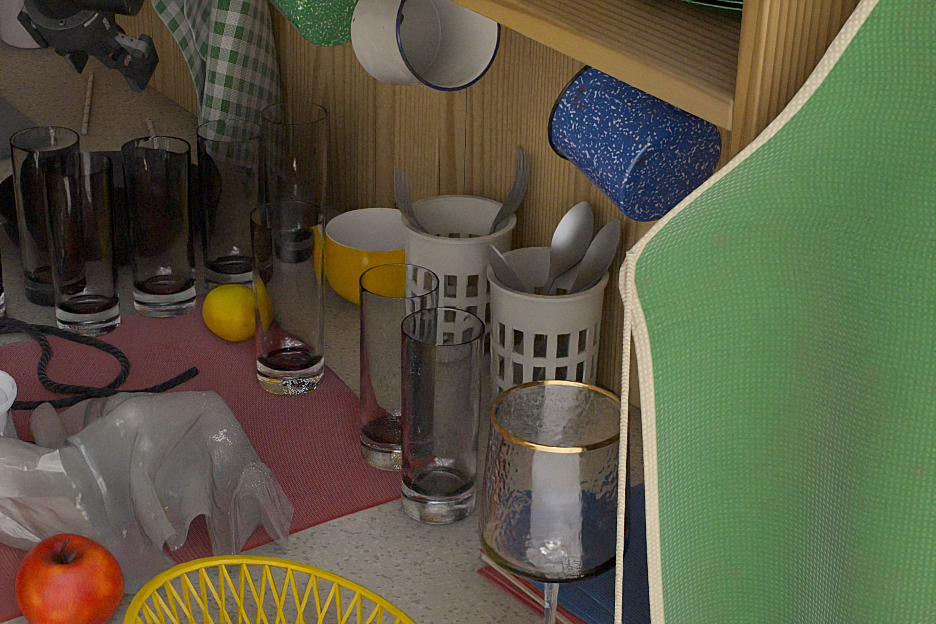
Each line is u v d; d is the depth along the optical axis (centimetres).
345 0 160.0
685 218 103.7
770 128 100.9
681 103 107.9
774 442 111.0
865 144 101.4
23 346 173.9
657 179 128.9
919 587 107.0
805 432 109.6
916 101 99.6
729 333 108.0
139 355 173.0
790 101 100.3
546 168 169.2
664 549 112.5
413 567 144.2
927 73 98.9
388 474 155.8
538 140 169.3
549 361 158.5
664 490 110.7
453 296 185.2
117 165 205.0
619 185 127.7
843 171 102.4
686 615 115.9
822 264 104.8
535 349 167.7
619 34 113.8
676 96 108.1
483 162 177.4
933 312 101.8
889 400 104.2
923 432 104.0
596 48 113.2
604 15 116.9
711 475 112.3
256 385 168.5
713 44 112.5
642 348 106.6
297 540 147.1
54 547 135.3
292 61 203.2
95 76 237.5
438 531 148.7
